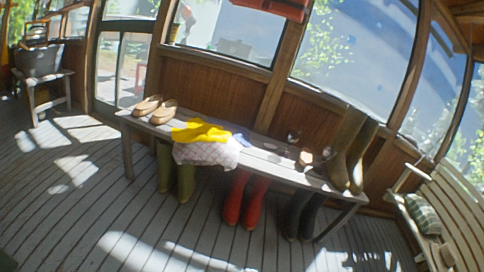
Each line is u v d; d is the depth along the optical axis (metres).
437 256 0.239
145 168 1.028
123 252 0.509
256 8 0.719
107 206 0.667
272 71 0.914
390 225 1.072
